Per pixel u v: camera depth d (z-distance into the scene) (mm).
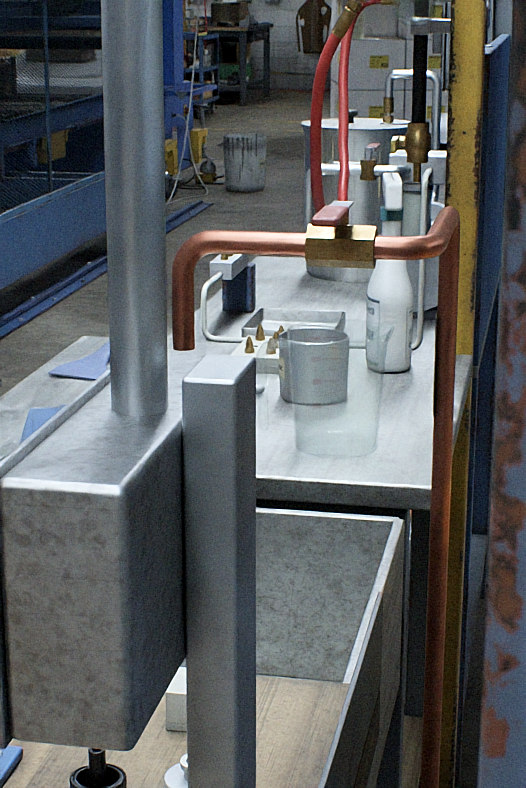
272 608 1664
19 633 524
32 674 527
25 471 518
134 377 579
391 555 1510
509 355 225
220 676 597
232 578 585
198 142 10418
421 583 2268
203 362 589
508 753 242
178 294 1335
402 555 1608
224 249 1316
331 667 1670
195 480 576
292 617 1663
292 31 19030
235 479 574
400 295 2096
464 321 2272
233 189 9972
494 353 3270
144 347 576
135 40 544
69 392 2027
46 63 6419
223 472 573
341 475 1691
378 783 1812
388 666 1520
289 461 1740
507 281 222
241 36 16535
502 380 227
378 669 1077
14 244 6116
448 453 1559
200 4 19161
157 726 1039
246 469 591
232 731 603
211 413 567
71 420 577
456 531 2367
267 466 1722
